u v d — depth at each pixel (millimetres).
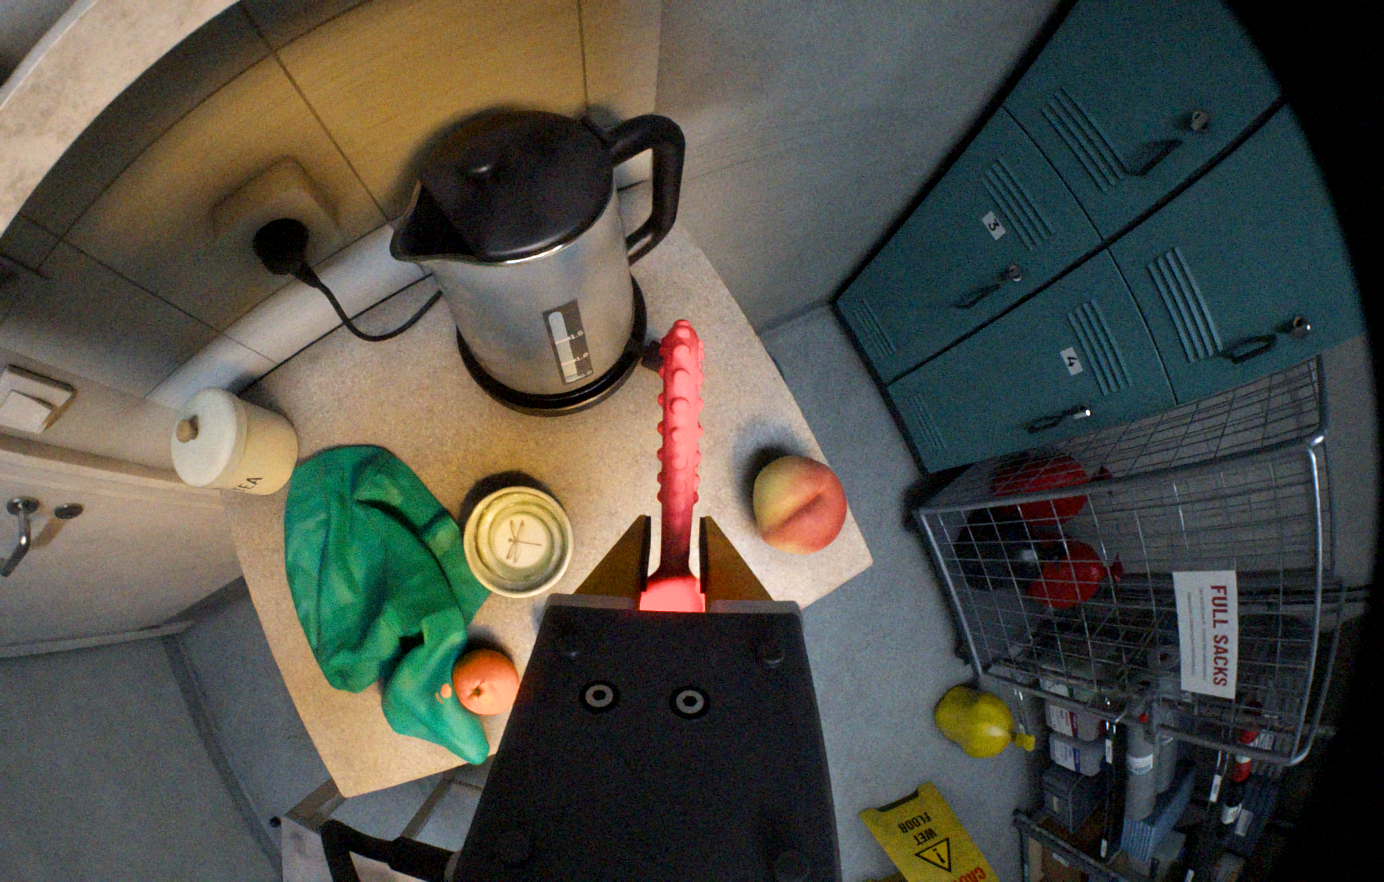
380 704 413
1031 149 437
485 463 438
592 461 431
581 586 145
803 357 1342
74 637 814
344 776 404
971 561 1024
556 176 228
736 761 72
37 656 721
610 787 71
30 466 298
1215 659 232
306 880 385
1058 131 363
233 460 356
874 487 1275
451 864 76
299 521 425
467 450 441
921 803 1047
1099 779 798
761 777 68
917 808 1036
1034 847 913
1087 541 977
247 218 250
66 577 558
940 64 373
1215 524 446
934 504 1124
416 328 462
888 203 787
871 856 1096
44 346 227
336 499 424
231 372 432
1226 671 201
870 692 1191
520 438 439
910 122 508
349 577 416
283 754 1278
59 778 594
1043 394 671
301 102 220
